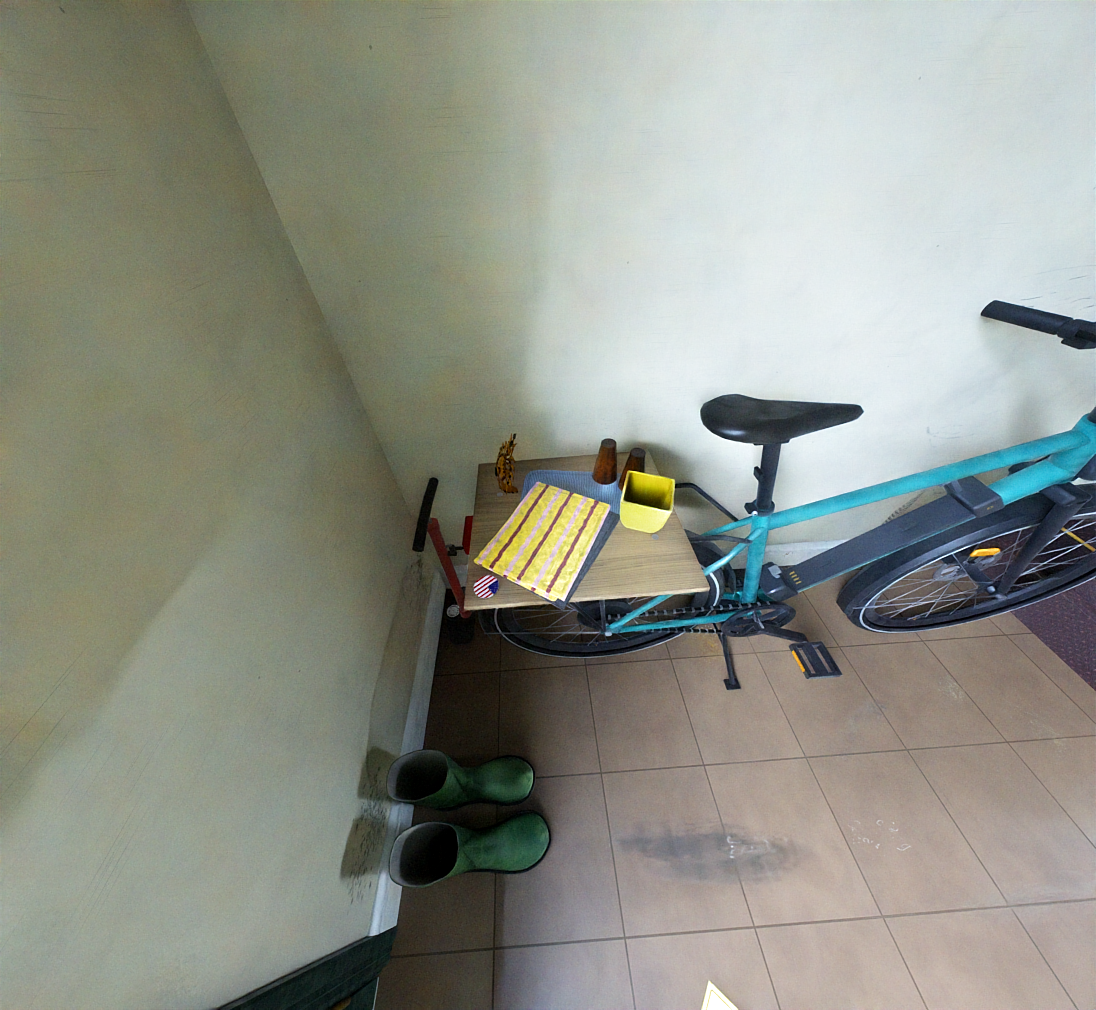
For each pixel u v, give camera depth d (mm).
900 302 767
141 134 389
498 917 831
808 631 1281
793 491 1181
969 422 1014
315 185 582
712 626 1307
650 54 505
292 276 632
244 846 459
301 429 629
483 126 546
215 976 410
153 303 390
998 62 528
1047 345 858
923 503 1265
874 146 587
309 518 635
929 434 1037
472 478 1060
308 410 652
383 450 969
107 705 326
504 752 1057
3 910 257
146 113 396
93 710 316
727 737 1063
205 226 462
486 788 935
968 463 677
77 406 318
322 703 637
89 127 341
